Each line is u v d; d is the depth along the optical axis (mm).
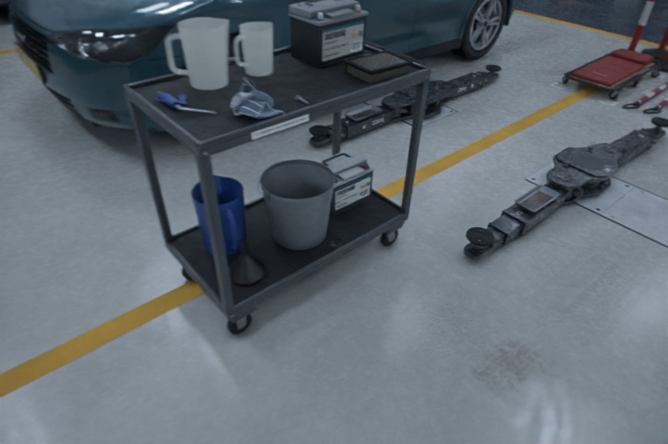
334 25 1650
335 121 2193
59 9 2520
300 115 1390
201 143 1215
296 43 1731
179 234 1925
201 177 1283
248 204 2098
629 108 3505
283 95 1503
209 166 1265
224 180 1838
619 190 2645
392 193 2571
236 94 1387
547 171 2790
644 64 3972
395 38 3449
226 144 1267
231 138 1268
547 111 3469
